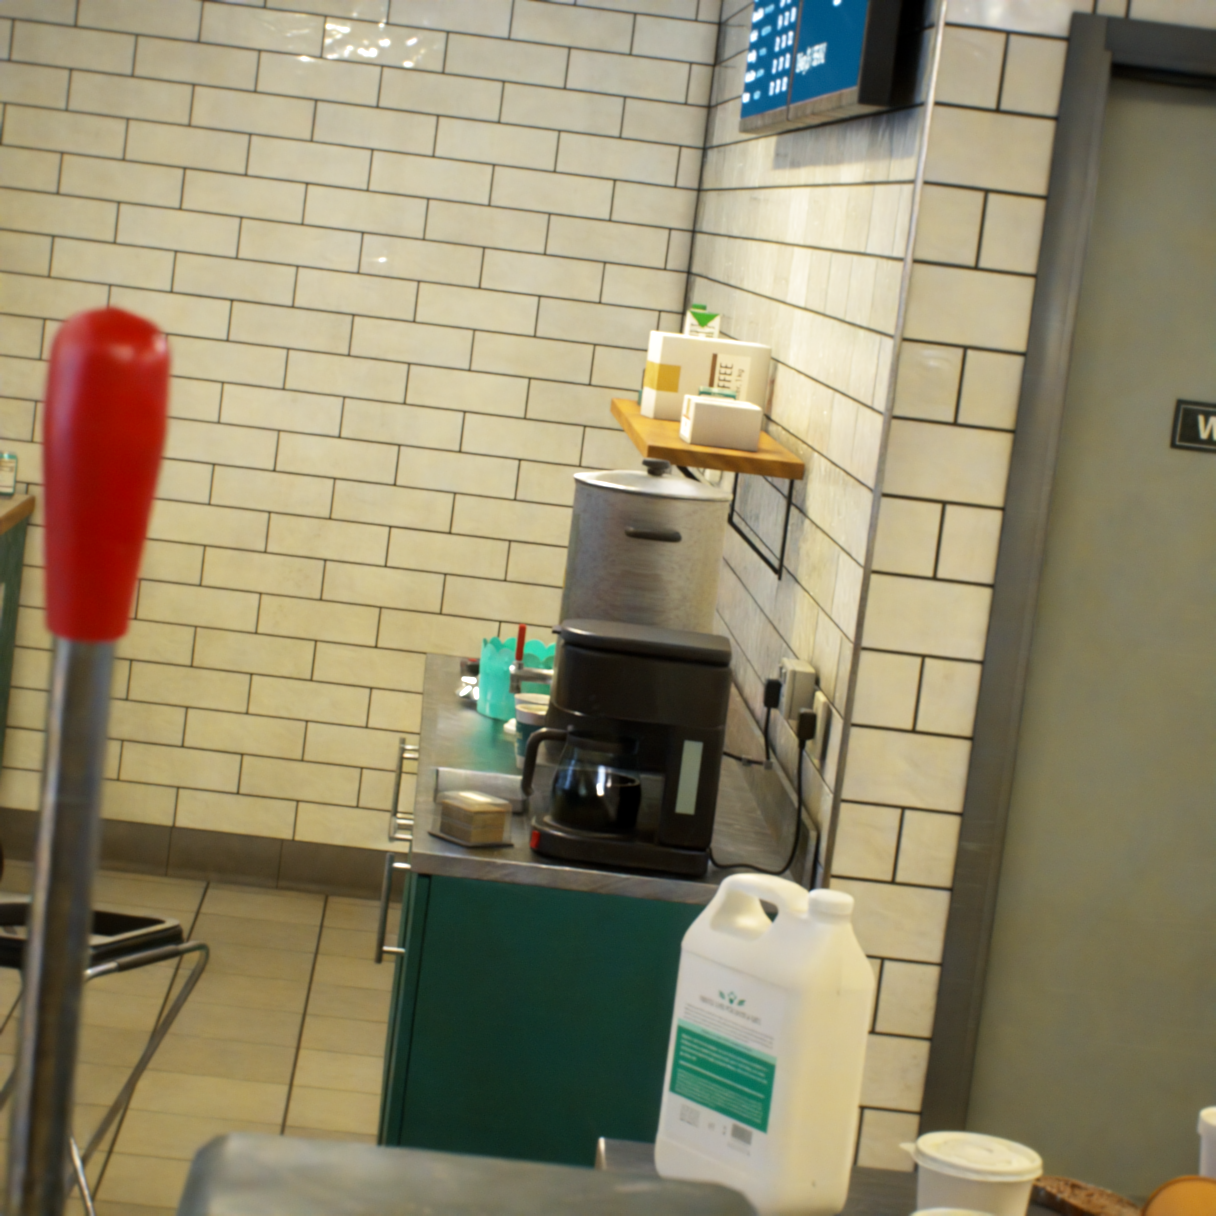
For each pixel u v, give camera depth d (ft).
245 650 28.292
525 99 27.862
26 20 27.612
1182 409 15.080
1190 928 15.371
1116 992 15.391
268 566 28.217
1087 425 15.080
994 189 14.696
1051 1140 15.458
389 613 28.308
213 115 27.762
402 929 19.570
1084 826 15.294
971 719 14.961
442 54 27.788
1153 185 14.968
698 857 15.458
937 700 14.943
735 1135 10.162
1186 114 14.938
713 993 10.258
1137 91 14.916
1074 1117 15.451
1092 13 14.629
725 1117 10.200
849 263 16.835
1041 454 14.815
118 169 27.779
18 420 27.980
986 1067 15.404
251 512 28.157
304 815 28.476
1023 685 14.938
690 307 27.412
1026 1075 15.417
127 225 27.835
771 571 18.790
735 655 20.268
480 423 28.159
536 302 28.063
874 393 15.283
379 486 28.180
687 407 18.091
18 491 28.049
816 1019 10.018
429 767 17.522
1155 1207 10.039
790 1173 10.056
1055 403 14.794
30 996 3.885
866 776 14.968
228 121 27.773
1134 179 14.961
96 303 27.897
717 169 26.290
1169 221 14.990
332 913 27.794
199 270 27.905
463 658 21.853
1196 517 15.151
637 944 15.344
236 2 27.665
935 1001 15.102
